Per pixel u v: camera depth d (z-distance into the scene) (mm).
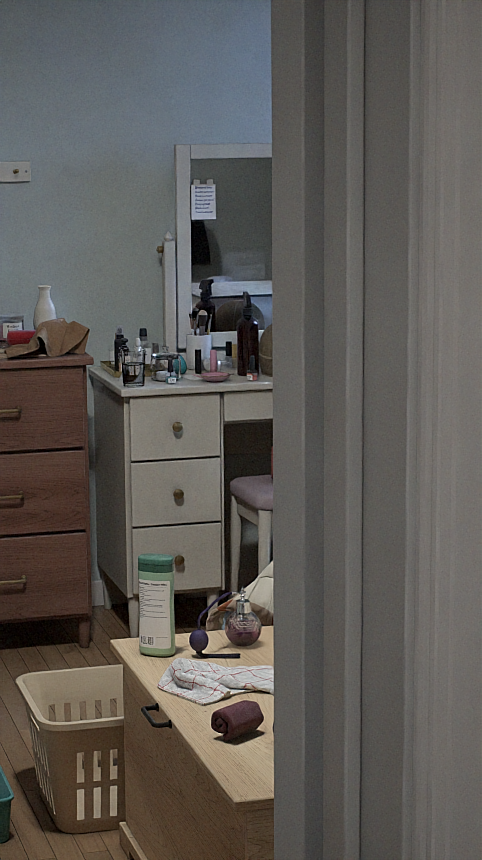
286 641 1209
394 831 1060
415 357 1000
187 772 3422
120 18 5572
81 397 5249
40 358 5204
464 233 985
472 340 997
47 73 5540
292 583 1196
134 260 5713
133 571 5403
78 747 3998
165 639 3781
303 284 1152
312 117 1137
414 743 1039
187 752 3413
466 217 984
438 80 970
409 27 969
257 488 5447
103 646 5435
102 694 4353
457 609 1022
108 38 5572
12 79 5515
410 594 1024
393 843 1063
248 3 5672
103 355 5738
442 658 1028
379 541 1058
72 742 3991
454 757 1038
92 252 5672
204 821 3320
